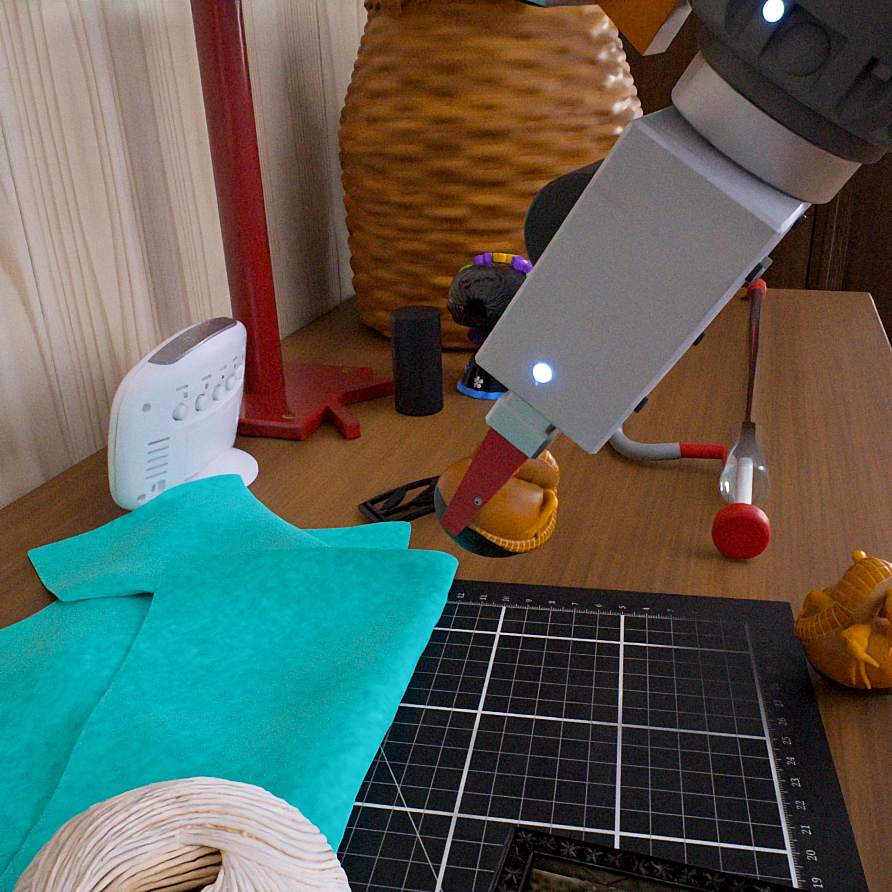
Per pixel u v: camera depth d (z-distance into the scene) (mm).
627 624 382
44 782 310
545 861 218
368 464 548
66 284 549
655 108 1331
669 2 257
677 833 280
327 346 775
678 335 257
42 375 538
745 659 358
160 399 461
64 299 549
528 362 283
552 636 376
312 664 352
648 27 262
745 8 224
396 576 396
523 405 292
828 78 216
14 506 510
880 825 285
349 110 736
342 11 863
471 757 313
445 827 285
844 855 271
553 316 272
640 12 261
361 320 820
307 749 297
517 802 294
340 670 341
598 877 213
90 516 496
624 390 271
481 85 664
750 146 247
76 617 388
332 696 326
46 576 436
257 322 613
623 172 245
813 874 265
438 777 305
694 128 255
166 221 637
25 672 357
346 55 881
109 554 448
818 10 209
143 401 453
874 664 319
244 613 382
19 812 298
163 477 486
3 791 308
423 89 674
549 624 384
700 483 511
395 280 740
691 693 340
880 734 322
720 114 249
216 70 548
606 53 702
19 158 505
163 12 611
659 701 337
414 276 728
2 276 501
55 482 538
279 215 787
